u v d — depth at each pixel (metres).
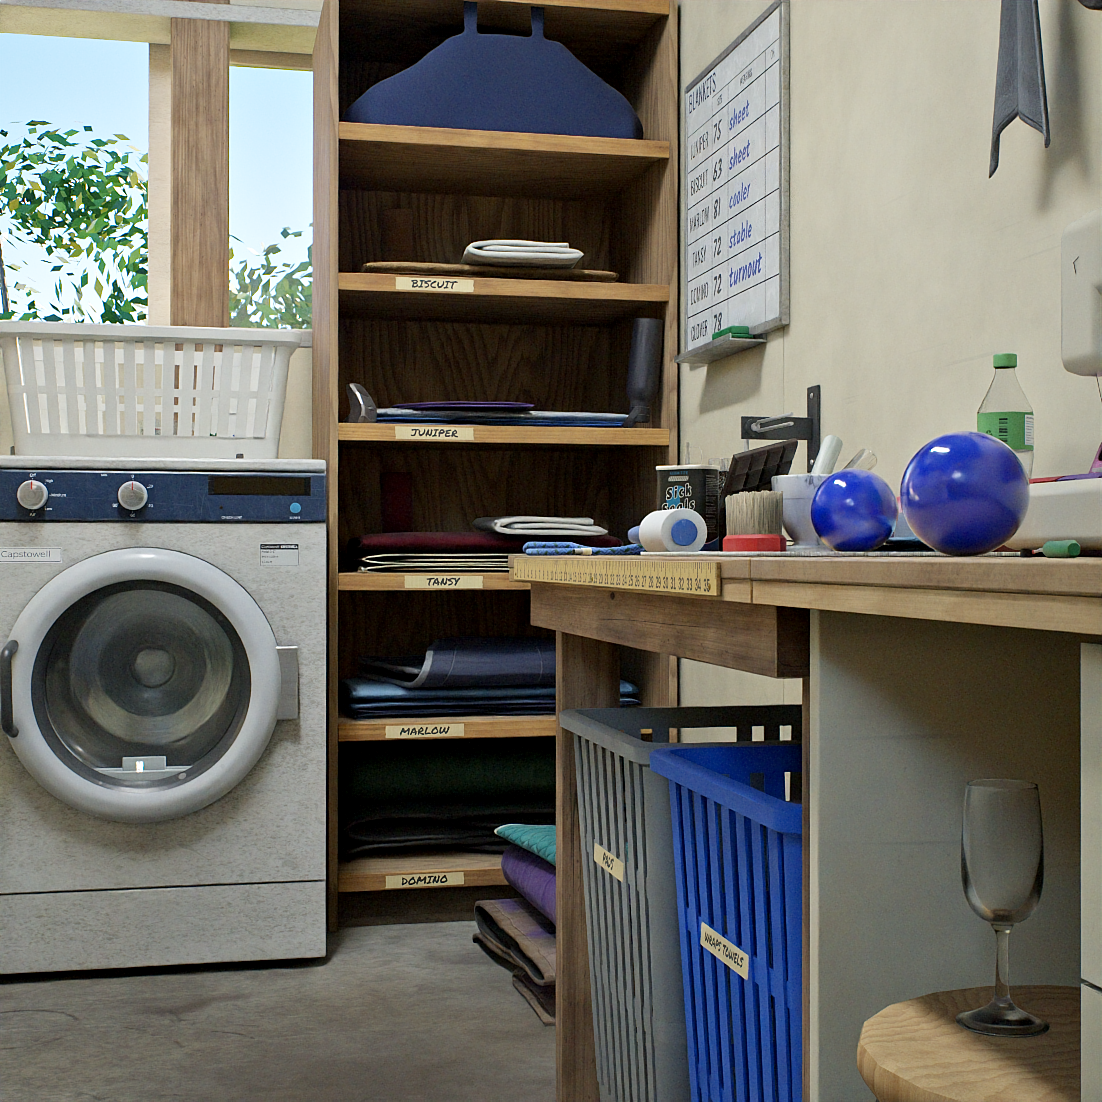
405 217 3.693
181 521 3.029
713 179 3.265
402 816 3.532
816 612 1.285
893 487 2.441
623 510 3.902
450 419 3.517
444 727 3.406
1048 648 1.327
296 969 3.053
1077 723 1.332
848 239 2.613
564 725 2.216
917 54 2.361
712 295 3.271
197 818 3.013
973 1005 1.201
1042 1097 0.997
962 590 0.937
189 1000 2.841
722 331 3.051
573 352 4.029
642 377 3.526
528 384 4.003
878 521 1.741
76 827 2.965
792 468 2.861
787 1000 1.439
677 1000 1.878
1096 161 1.886
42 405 3.371
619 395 3.941
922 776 1.302
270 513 3.039
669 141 3.521
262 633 2.993
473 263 3.626
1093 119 1.893
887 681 1.295
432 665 3.468
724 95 3.197
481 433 3.426
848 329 2.613
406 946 3.232
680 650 1.584
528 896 3.012
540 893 2.913
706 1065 1.691
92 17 3.829
